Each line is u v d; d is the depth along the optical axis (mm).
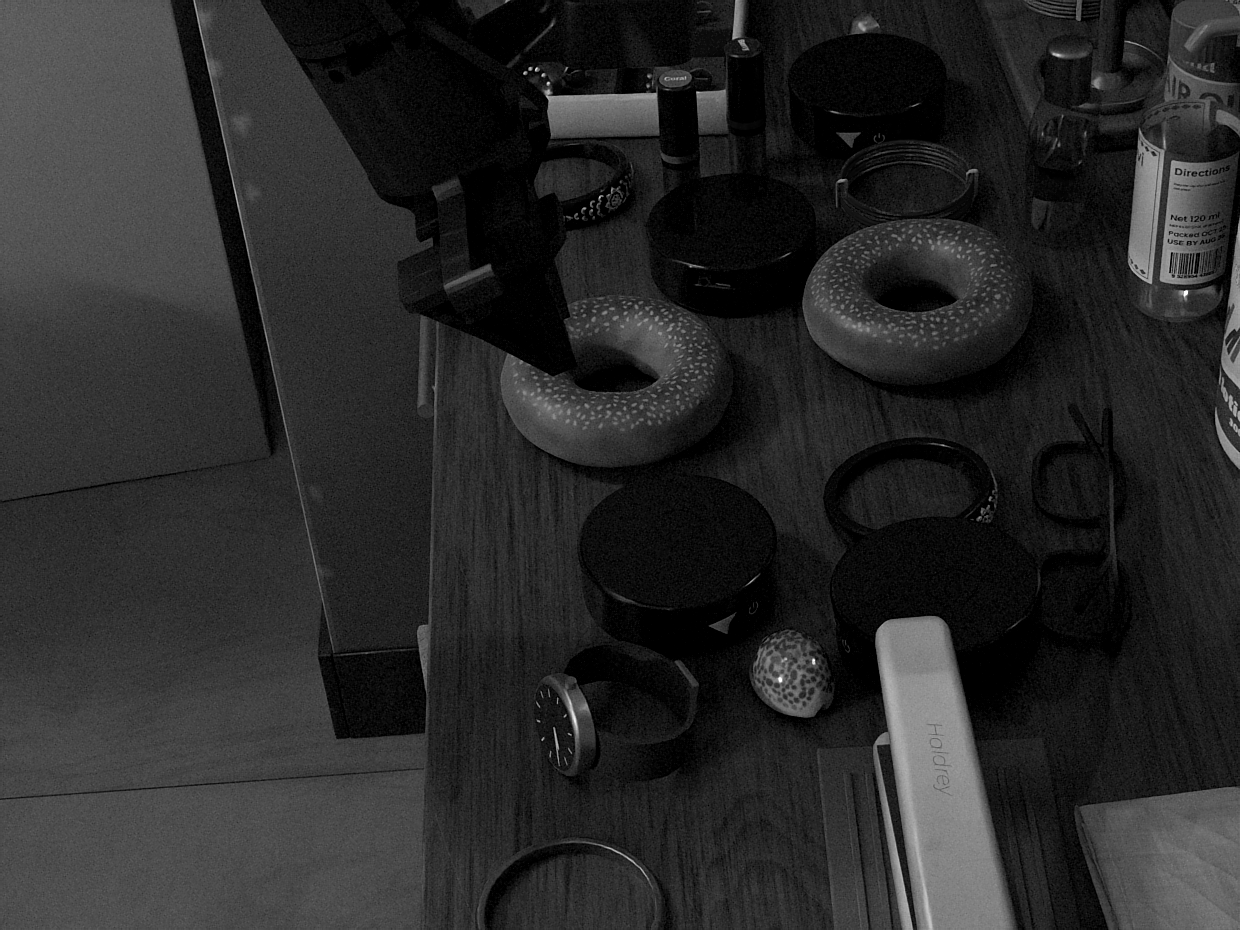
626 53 757
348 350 1649
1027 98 1172
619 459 991
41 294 2047
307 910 1775
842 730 878
